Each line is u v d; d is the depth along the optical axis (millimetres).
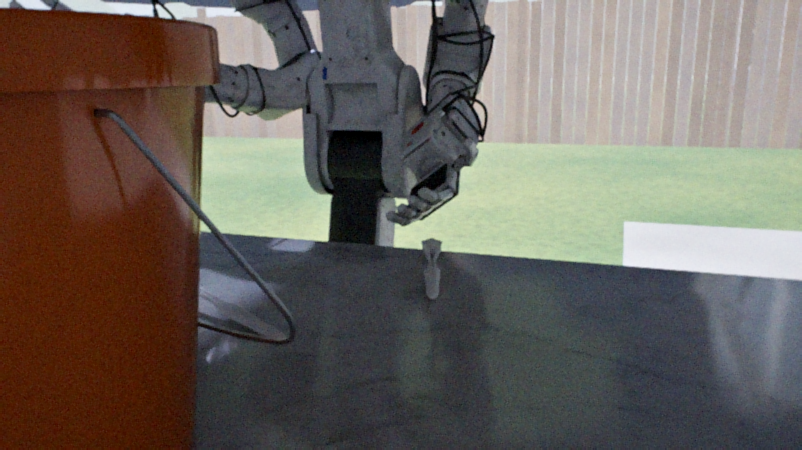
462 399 497
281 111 1259
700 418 464
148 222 333
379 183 1259
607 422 461
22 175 279
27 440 315
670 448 429
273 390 516
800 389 503
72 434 327
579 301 700
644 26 7674
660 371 537
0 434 308
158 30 306
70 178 293
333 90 1253
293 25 1285
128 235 323
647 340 598
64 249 299
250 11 1262
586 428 454
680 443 434
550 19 8001
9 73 258
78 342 316
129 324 336
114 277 322
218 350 592
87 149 295
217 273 819
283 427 462
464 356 571
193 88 357
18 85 260
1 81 256
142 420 359
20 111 272
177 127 343
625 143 8052
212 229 323
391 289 749
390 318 661
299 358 572
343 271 819
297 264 852
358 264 847
